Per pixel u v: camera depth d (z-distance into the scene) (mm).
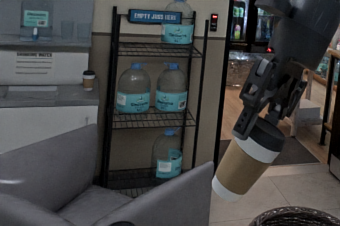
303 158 3858
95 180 3024
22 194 1786
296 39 609
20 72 2638
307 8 616
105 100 2974
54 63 2694
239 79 5779
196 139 2822
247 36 7080
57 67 2703
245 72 5781
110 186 3065
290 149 4013
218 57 3205
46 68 2683
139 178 2965
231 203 3051
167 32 2787
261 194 3207
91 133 2193
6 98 2417
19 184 1789
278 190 3288
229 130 4306
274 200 3147
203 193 1920
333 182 3501
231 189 609
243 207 3018
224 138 4107
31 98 2454
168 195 1704
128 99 2740
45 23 2599
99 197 2048
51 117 2470
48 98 2480
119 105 2762
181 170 3134
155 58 3049
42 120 2456
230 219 2868
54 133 2487
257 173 608
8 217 1488
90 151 2149
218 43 3190
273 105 670
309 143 4204
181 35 2791
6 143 2412
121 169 3058
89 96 2579
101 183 3014
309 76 4692
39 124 2454
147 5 2980
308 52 610
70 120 2506
